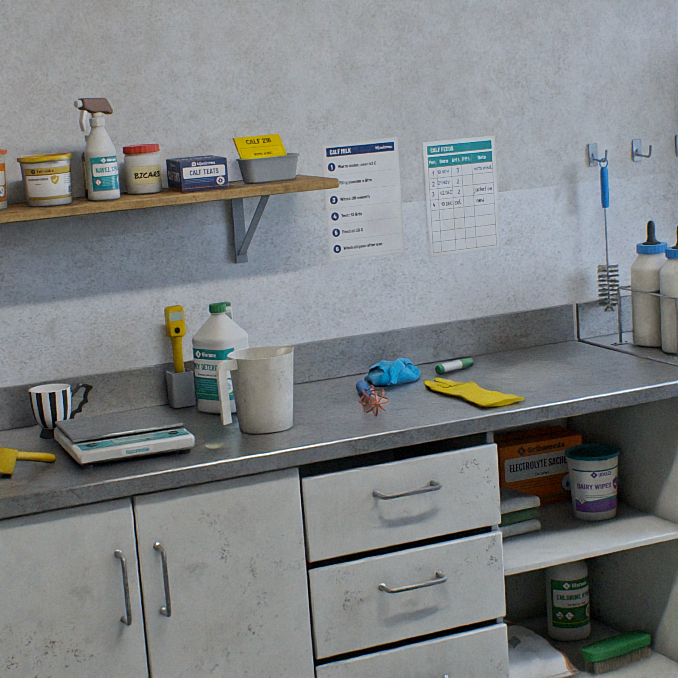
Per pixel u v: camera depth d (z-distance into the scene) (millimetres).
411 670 3530
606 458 3904
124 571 3176
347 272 3997
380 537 3452
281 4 3830
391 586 3480
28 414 3696
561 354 4098
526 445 4077
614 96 4244
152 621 3263
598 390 3653
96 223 3719
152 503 3229
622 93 4253
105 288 3749
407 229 4048
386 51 3958
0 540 3111
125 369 3781
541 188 4191
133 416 3478
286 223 3912
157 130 3748
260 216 3732
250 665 3367
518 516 3853
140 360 3808
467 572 3554
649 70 4277
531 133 4157
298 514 3365
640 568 4056
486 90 4086
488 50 4073
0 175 3466
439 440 3774
